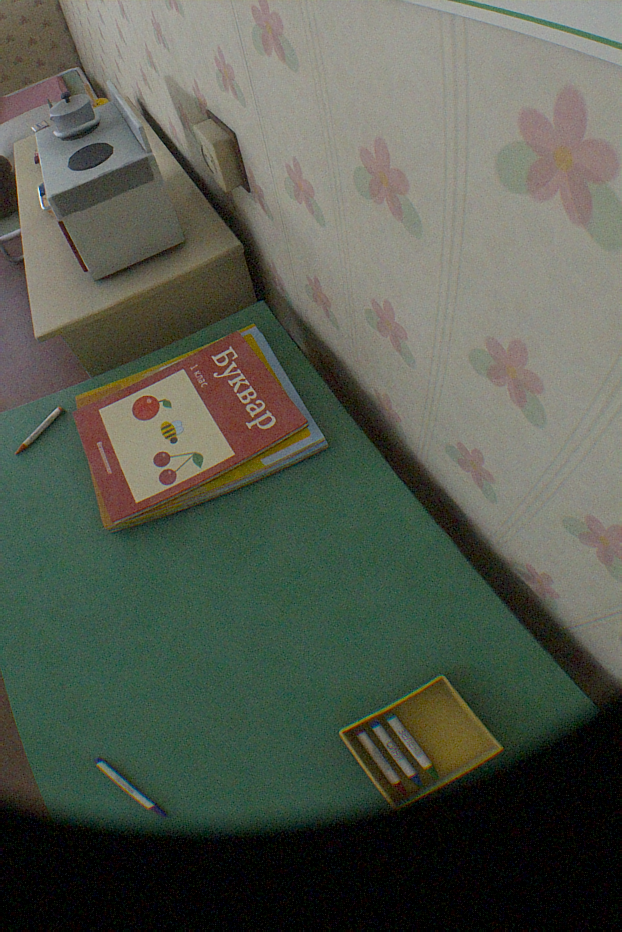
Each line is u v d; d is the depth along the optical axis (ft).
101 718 0.731
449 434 1.133
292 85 1.319
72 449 1.746
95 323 2.262
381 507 1.264
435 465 1.283
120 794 0.455
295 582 1.109
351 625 0.927
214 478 1.474
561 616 0.680
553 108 0.554
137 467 1.542
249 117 1.755
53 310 2.251
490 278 0.800
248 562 1.209
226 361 1.897
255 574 1.165
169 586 1.173
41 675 0.874
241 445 1.543
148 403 1.794
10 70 10.617
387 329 1.315
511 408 0.825
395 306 1.218
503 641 0.698
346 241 1.374
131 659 0.936
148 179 2.224
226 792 0.458
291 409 1.625
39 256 2.659
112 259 2.308
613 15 0.411
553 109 0.555
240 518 1.364
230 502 1.428
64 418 1.895
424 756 0.430
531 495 0.798
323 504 1.337
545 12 0.503
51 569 1.265
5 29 10.257
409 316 1.160
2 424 1.905
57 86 8.094
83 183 2.117
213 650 0.942
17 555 1.320
